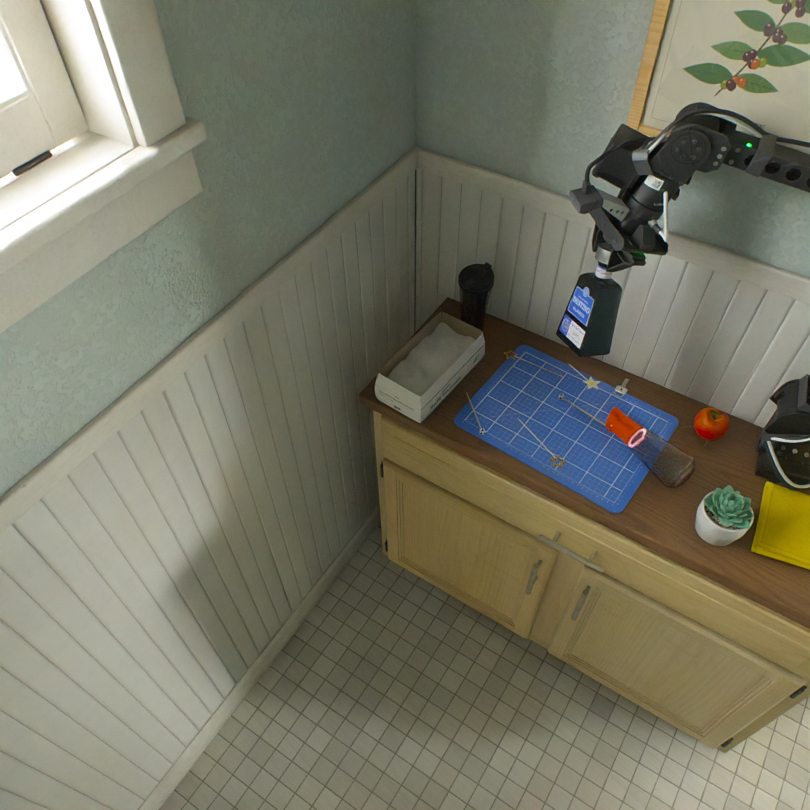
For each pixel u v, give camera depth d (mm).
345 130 1162
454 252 1521
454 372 1392
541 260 1404
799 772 1729
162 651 1401
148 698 1433
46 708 1154
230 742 1788
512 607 1742
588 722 1808
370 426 1810
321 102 1079
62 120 809
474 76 1209
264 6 899
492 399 1409
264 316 1199
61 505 979
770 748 1764
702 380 1382
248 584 1600
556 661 1907
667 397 1411
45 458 916
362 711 1831
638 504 1256
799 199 1050
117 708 1346
